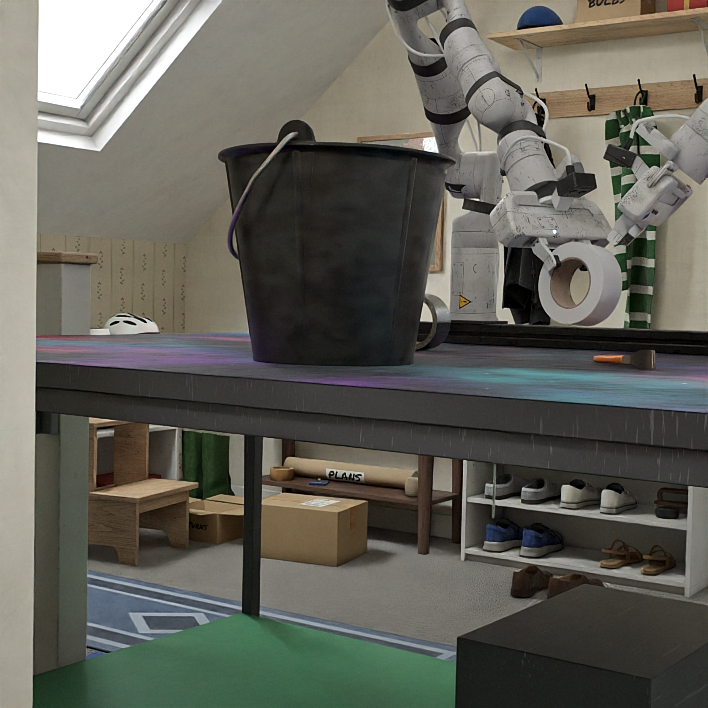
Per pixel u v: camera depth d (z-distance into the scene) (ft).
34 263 3.639
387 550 14.831
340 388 3.733
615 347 6.928
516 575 12.608
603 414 3.207
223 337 7.746
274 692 7.180
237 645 8.129
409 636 11.060
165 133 15.394
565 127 14.598
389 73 16.009
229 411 4.058
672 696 4.875
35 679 7.320
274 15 14.527
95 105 14.720
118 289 17.018
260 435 3.978
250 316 4.948
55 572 7.975
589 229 5.827
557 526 14.702
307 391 3.812
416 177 4.726
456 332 7.593
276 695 7.127
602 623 5.480
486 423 3.423
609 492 13.335
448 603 12.299
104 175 15.454
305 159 4.596
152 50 14.222
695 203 13.719
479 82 6.084
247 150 4.708
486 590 12.890
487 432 3.460
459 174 7.503
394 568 13.846
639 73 14.050
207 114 15.543
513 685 5.043
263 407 3.924
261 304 4.838
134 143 15.211
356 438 3.742
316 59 15.827
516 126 6.000
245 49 14.793
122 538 13.716
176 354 5.397
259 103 15.982
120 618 11.378
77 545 8.090
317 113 16.698
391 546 15.077
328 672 7.587
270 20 14.568
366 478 15.742
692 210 13.741
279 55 15.294
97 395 4.451
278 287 4.752
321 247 4.655
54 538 7.971
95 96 14.571
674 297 13.889
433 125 7.233
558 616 5.585
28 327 3.631
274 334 4.811
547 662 4.945
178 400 4.162
